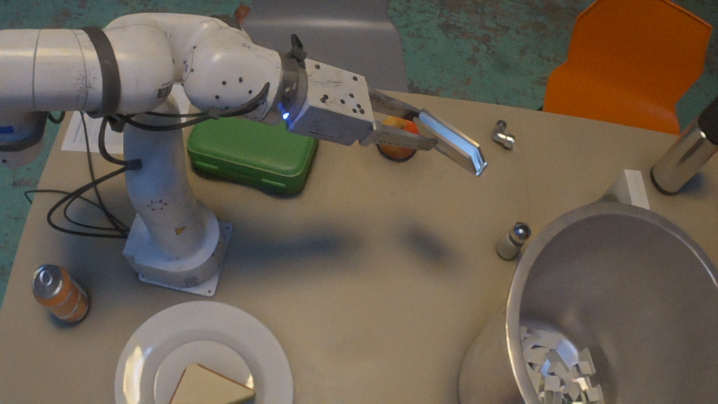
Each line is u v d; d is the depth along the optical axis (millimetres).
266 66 530
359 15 1541
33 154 511
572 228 605
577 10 2428
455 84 2095
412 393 808
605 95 1539
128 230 866
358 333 847
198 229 775
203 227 808
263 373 783
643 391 683
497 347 598
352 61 1499
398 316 866
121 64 460
